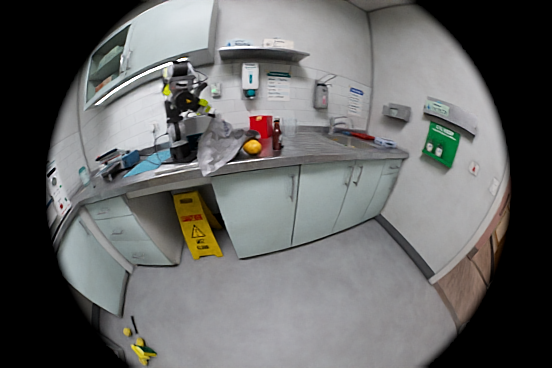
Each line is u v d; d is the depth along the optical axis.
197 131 0.635
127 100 0.502
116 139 0.606
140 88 0.515
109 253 0.471
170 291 0.695
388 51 0.615
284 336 0.547
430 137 0.611
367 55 0.825
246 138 0.558
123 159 0.523
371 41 0.705
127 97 0.487
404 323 0.391
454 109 0.304
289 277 0.941
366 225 1.368
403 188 1.025
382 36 0.539
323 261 1.050
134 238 0.585
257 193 0.699
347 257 1.058
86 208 0.311
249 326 0.600
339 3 0.386
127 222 0.514
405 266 0.838
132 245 0.604
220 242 1.204
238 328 0.578
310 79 0.920
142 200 0.640
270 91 0.908
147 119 0.686
